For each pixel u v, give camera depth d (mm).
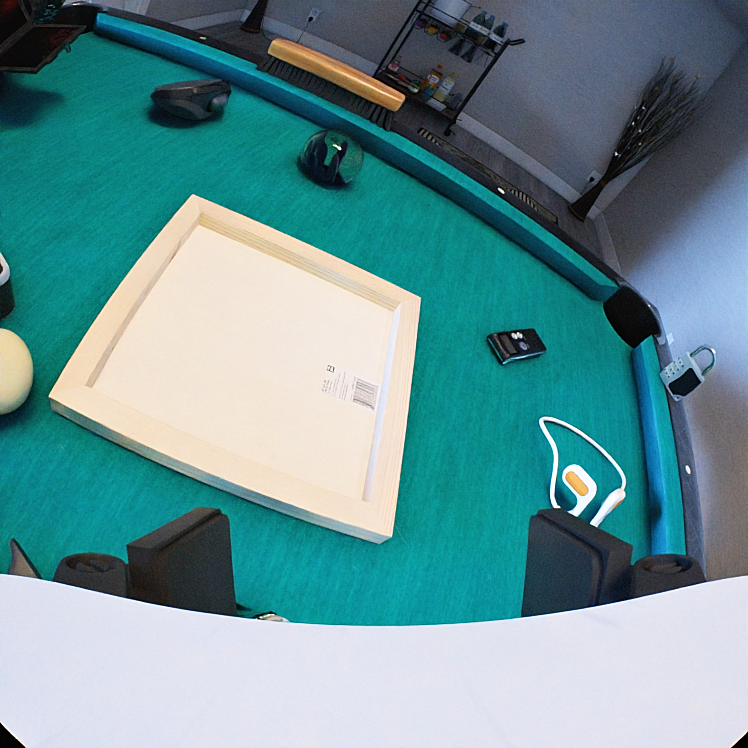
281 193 518
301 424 357
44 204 351
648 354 651
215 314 377
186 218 401
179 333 351
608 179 3083
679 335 2014
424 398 436
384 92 620
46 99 432
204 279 392
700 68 2329
